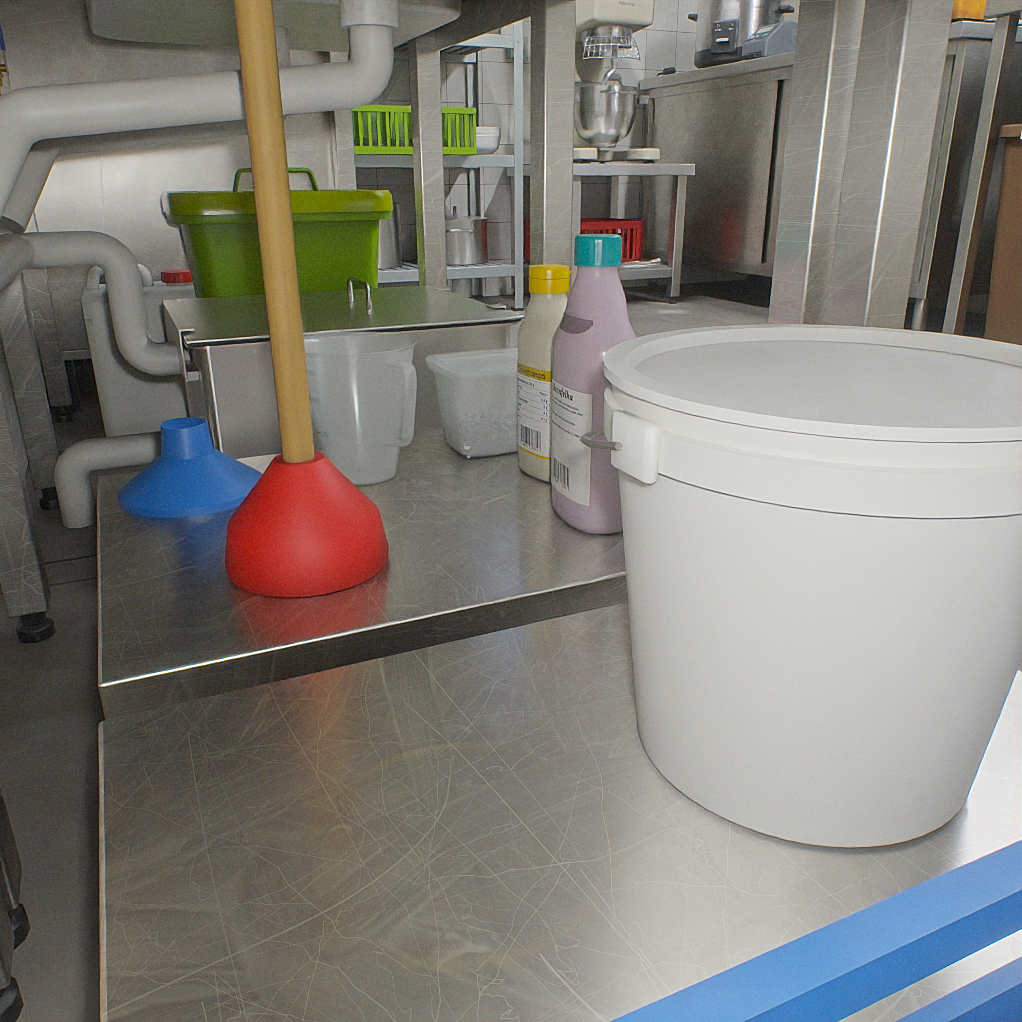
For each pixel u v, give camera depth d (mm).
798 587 348
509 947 355
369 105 2762
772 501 332
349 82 691
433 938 359
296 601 646
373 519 687
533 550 732
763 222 3164
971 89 2381
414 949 354
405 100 3294
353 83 692
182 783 452
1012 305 2382
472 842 411
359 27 686
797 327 507
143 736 491
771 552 347
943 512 316
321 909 374
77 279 1772
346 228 1465
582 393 719
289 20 1012
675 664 410
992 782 450
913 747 377
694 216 3513
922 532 326
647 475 365
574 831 418
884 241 594
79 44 1646
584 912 372
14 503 893
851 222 609
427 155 1391
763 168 3109
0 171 600
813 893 381
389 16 684
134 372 1628
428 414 1128
